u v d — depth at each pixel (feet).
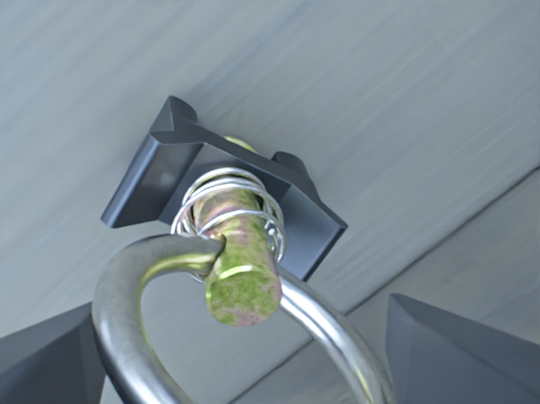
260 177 0.454
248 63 0.469
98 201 0.503
